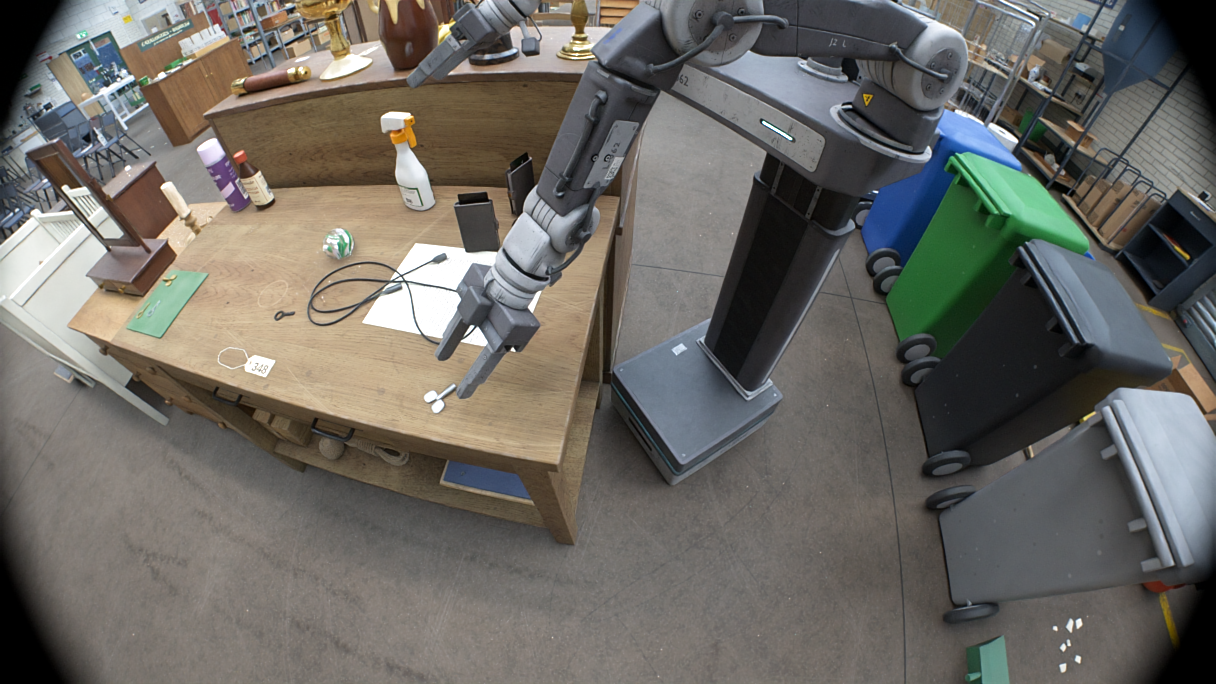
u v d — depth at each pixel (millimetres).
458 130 808
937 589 1087
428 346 631
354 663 947
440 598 1107
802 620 1077
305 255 766
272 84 773
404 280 705
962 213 1283
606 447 1439
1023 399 932
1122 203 2262
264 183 845
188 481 1219
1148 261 2291
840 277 1993
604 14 2559
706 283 1925
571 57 725
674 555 1219
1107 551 541
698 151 2704
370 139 837
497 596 1126
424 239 787
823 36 302
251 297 694
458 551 1202
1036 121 3163
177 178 2870
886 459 1401
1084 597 953
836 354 1697
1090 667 787
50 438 1200
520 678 980
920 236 1761
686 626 1085
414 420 554
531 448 538
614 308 1305
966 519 1080
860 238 2208
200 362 593
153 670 764
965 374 1234
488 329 477
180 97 3096
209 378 578
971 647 922
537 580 1163
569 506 959
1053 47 2974
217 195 2550
